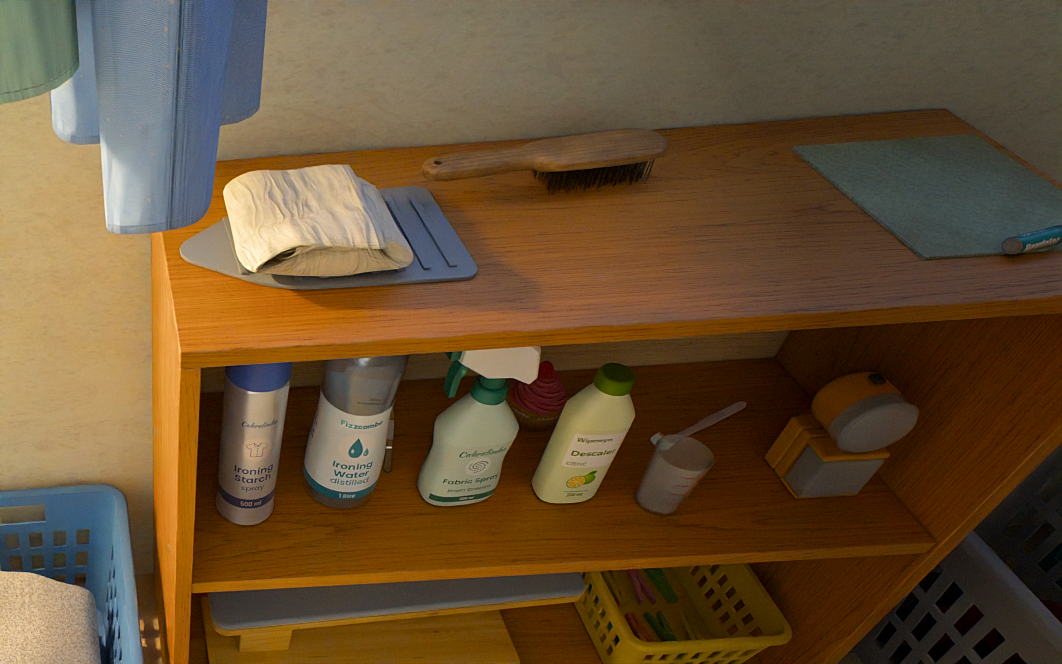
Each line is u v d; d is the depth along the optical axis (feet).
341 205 2.529
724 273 2.430
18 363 3.682
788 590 3.699
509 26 2.763
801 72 2.885
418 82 2.882
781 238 2.523
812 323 2.322
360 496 3.230
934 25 2.789
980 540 3.390
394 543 3.164
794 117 2.994
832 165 2.750
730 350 3.669
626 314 2.338
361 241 2.360
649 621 4.022
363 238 2.364
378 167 2.934
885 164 2.735
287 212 2.541
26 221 3.212
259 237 2.462
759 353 3.683
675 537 3.105
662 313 2.332
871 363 3.236
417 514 3.248
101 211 3.190
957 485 2.937
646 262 2.487
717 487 3.245
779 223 2.573
